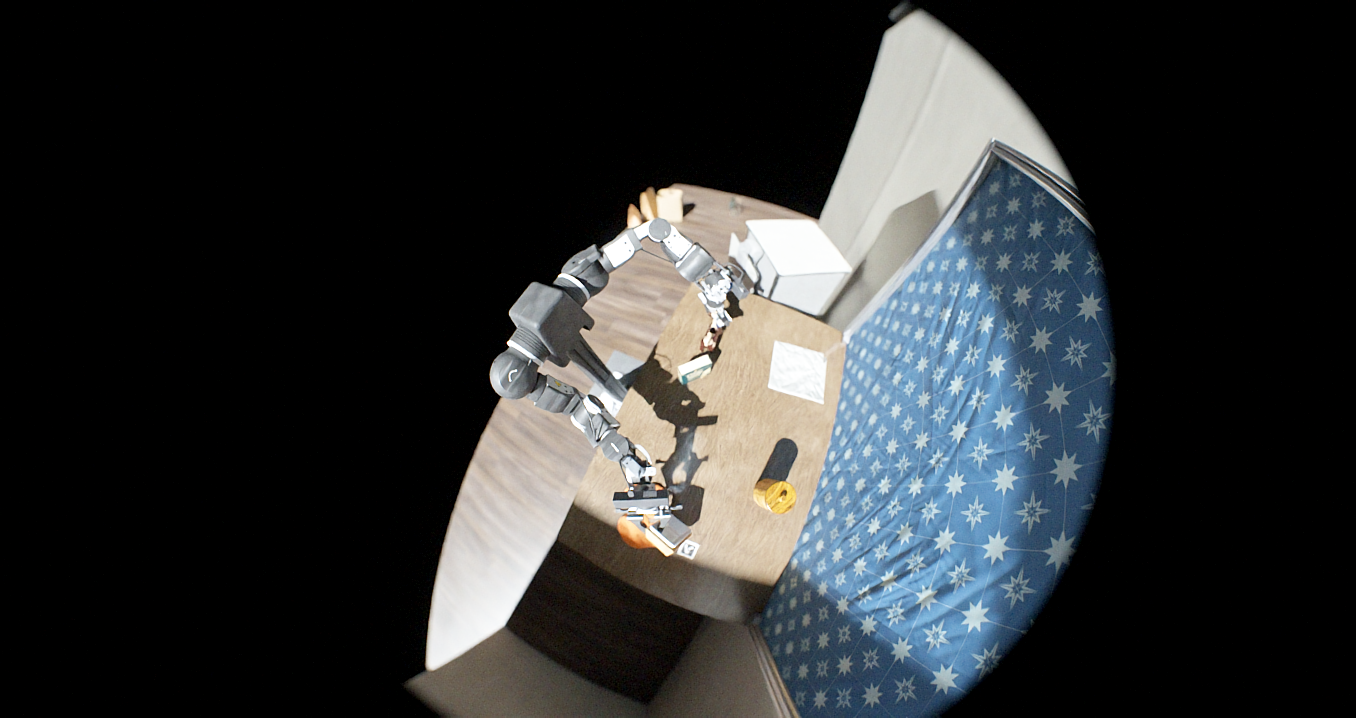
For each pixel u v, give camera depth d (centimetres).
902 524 27.4
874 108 79.3
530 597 99.3
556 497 133.1
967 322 26.4
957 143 22.3
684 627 98.2
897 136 56.9
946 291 33.5
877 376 57.4
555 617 94.9
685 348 87.4
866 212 98.3
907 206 56.3
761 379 82.3
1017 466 10.5
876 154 84.0
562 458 144.3
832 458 65.7
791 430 74.8
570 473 140.4
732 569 57.1
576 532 61.2
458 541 108.6
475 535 113.8
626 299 197.3
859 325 78.6
